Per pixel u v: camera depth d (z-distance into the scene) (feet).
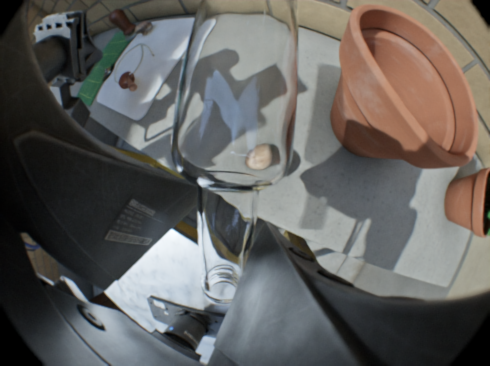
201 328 0.596
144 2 0.724
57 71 0.249
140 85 0.818
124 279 0.787
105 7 0.699
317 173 0.641
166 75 0.788
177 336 0.479
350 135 0.479
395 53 0.326
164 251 0.751
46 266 1.637
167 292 0.732
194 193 0.280
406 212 0.550
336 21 0.553
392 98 0.192
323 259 2.599
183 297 0.715
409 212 0.546
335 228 0.609
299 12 0.608
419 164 0.241
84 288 3.047
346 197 0.613
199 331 0.569
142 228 0.171
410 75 0.344
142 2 0.723
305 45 0.693
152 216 0.183
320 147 0.647
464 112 0.173
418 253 0.505
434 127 0.302
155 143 0.768
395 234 0.551
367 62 0.203
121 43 0.962
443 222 0.481
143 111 0.788
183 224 0.882
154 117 0.785
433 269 0.456
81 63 0.347
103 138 3.073
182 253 0.735
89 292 3.282
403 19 0.197
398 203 0.564
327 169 0.636
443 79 0.224
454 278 0.528
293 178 0.655
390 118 0.222
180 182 0.215
